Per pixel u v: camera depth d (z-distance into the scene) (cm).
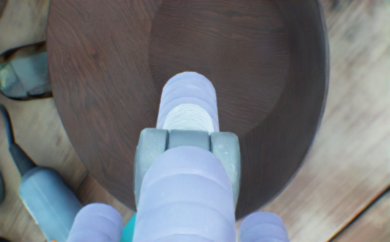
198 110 10.5
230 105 30.3
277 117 28.2
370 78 25.7
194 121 9.6
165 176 7.2
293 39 27.0
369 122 26.2
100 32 32.2
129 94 33.1
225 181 7.3
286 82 28.0
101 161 31.4
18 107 42.0
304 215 29.1
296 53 26.9
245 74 29.4
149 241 6.2
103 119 32.5
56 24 30.9
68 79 32.0
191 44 31.1
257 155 28.3
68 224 36.3
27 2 39.1
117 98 32.9
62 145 39.7
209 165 7.3
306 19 24.6
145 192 7.1
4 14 40.9
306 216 29.1
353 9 25.6
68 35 31.5
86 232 13.4
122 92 33.0
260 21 28.3
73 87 32.1
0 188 44.5
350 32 25.9
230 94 30.2
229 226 6.6
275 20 27.8
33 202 37.3
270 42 28.2
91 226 13.7
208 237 6.1
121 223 14.6
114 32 32.4
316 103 23.6
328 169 27.8
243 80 29.6
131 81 33.2
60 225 36.3
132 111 32.9
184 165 7.2
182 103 11.0
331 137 27.4
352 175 27.1
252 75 29.2
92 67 32.5
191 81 12.2
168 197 6.7
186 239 5.9
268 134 28.4
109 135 32.3
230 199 7.2
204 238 6.0
